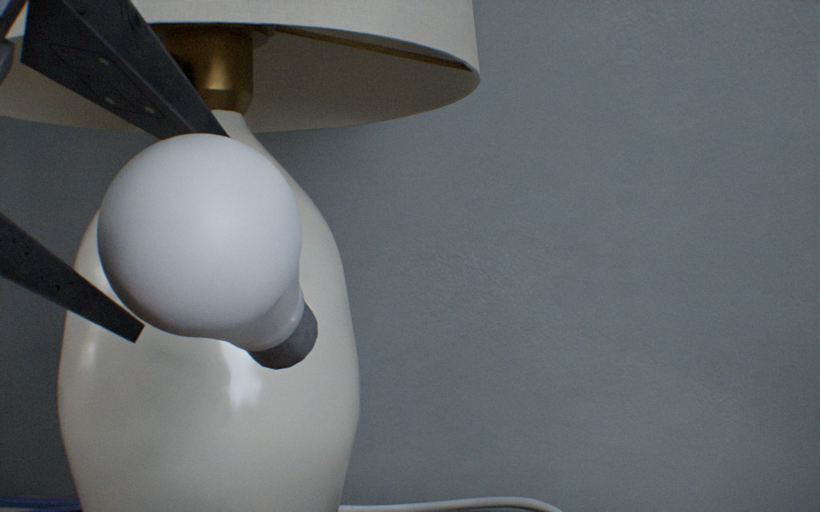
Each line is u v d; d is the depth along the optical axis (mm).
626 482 709
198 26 629
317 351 602
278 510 593
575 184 732
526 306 742
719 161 695
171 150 417
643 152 715
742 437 681
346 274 798
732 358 686
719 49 698
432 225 773
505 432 744
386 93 740
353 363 627
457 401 759
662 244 707
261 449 584
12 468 917
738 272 687
